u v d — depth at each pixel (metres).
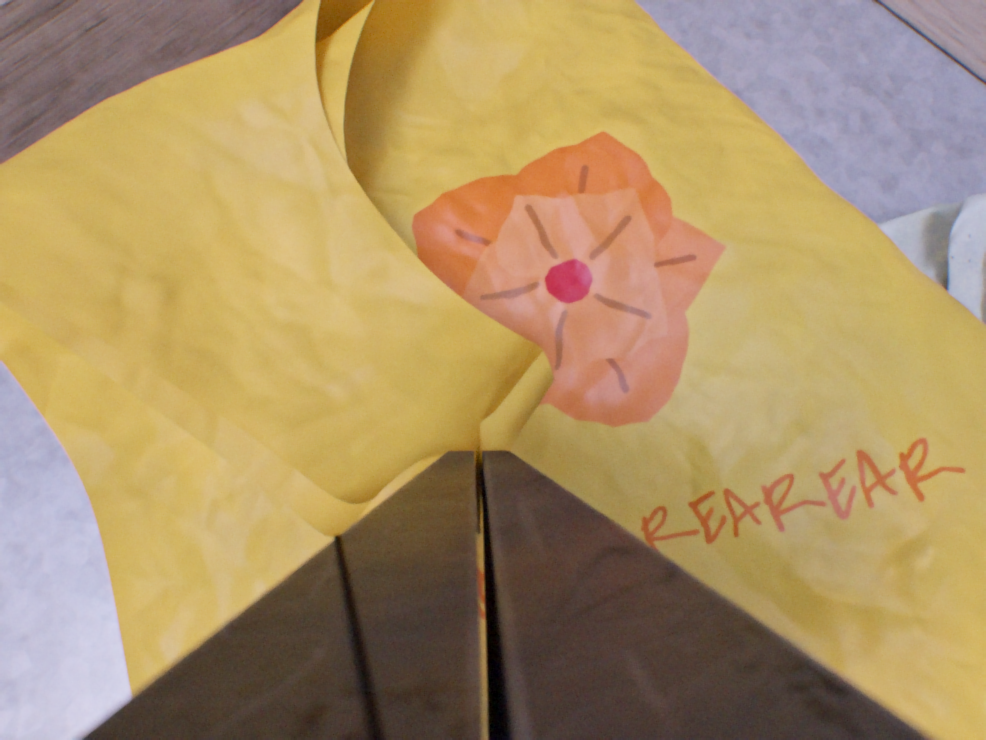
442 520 0.060
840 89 0.224
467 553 0.050
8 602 0.161
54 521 0.167
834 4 0.233
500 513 0.062
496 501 0.067
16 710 0.155
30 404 0.174
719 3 0.229
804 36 0.229
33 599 0.162
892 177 0.216
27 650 0.159
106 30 0.150
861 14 0.233
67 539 0.166
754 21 0.228
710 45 0.224
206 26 0.171
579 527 0.057
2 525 0.165
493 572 0.051
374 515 0.061
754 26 0.228
